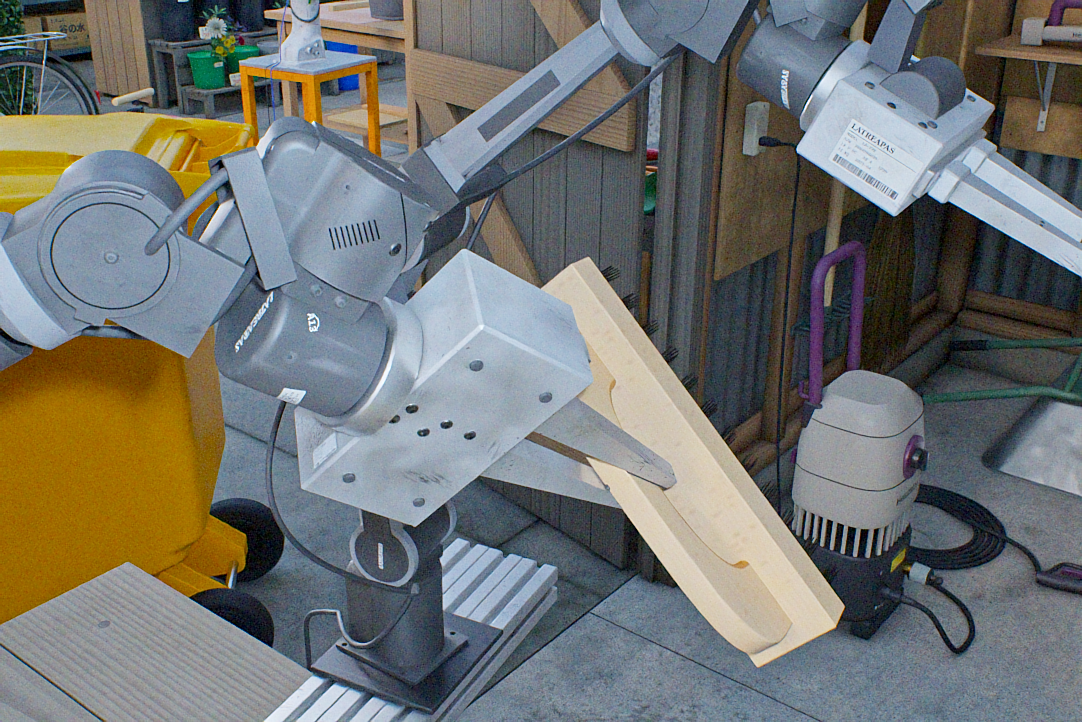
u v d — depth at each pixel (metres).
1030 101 3.382
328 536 2.815
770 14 0.734
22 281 0.449
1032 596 2.621
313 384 0.498
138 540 2.140
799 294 2.776
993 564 2.734
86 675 1.117
